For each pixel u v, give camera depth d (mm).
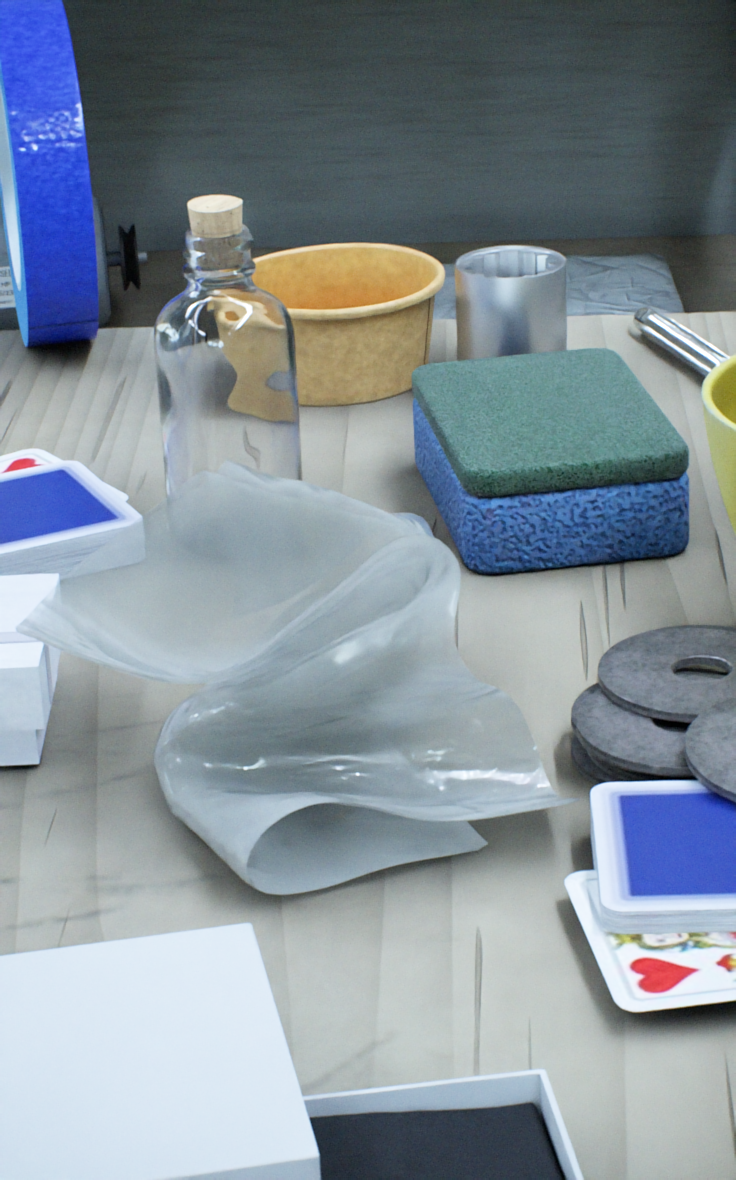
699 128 3353
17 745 690
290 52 3339
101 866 647
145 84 3364
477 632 754
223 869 643
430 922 617
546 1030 576
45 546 789
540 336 900
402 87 3350
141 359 971
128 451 890
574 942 607
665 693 679
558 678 726
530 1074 522
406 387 928
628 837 624
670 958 587
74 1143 487
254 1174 479
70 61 923
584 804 663
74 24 3339
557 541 785
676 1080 557
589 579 783
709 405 702
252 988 530
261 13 3322
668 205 3393
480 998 588
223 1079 502
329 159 3391
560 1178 500
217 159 3398
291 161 3394
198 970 537
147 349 980
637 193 3389
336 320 903
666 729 674
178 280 3304
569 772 679
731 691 679
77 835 661
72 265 931
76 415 922
